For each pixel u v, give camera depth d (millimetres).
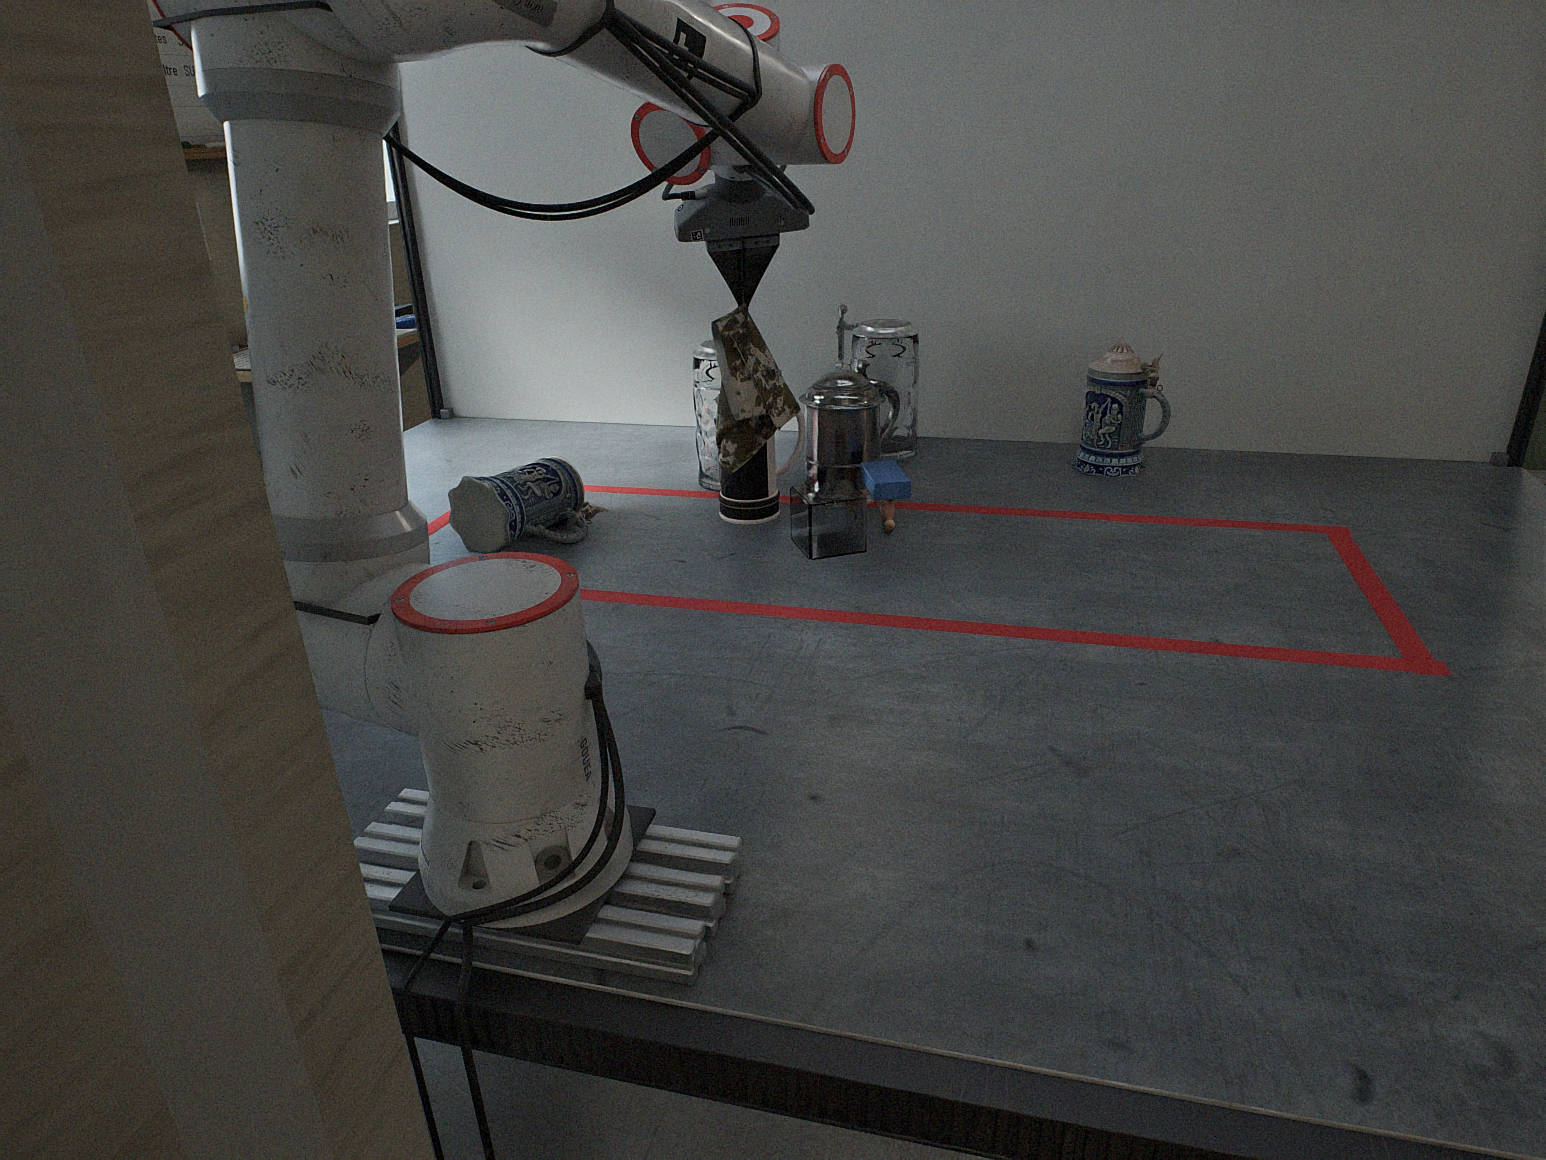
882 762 883
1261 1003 631
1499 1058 588
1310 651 1040
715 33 696
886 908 718
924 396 1758
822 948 685
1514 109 1385
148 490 278
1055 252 1610
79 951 267
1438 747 877
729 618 1150
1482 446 1568
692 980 655
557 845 665
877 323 1602
